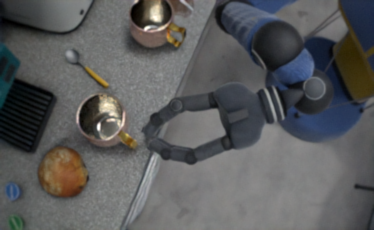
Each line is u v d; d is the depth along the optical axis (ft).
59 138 2.072
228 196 4.984
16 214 1.914
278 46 1.624
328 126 4.775
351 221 5.039
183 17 2.361
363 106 4.941
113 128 2.120
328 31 5.877
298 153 5.245
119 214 1.995
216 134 5.200
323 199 5.095
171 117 1.809
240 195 5.003
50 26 2.124
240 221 4.905
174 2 2.384
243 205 4.969
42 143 2.052
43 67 2.177
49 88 2.145
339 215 5.050
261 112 1.672
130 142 1.825
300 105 1.650
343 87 4.900
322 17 5.944
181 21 2.351
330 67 5.021
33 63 2.177
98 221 1.970
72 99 2.143
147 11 2.219
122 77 2.210
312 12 5.945
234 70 5.486
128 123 1.918
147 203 4.850
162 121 1.800
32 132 1.945
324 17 5.949
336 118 4.819
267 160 5.172
